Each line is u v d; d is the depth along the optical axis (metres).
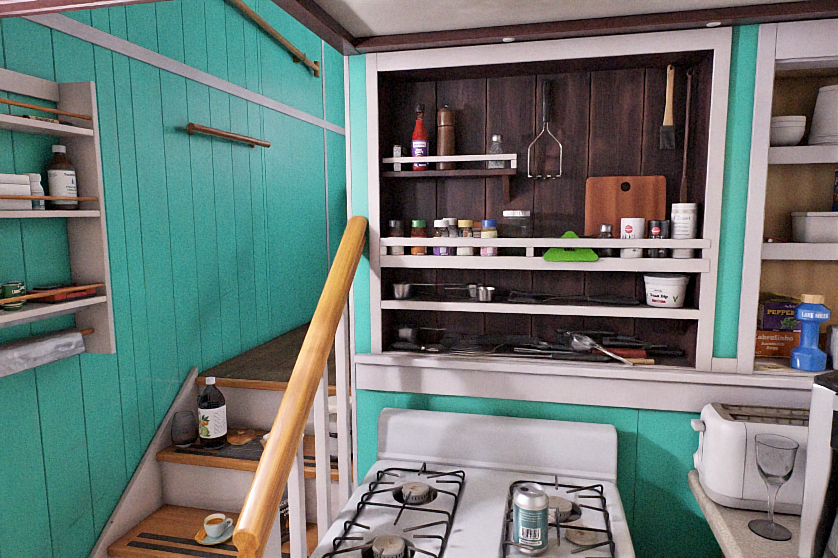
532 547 1.028
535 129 1.566
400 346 1.541
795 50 1.214
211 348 2.182
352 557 1.050
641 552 1.441
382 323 1.529
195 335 2.080
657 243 1.327
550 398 1.427
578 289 1.533
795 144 1.348
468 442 1.416
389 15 1.230
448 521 1.154
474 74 1.474
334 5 1.168
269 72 2.585
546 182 1.517
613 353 1.430
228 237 2.282
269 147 2.600
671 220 1.358
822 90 1.335
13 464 1.374
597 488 1.298
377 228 1.483
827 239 1.341
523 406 1.464
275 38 2.578
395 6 1.176
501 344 1.543
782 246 1.345
